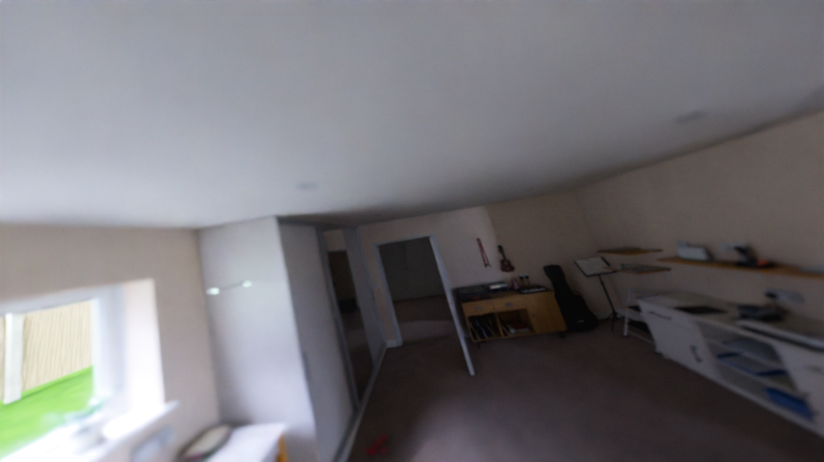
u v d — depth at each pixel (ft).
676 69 1.979
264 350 5.050
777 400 4.928
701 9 1.369
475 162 3.816
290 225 6.362
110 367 4.106
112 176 2.260
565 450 4.930
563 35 1.397
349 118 1.918
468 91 1.810
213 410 4.863
